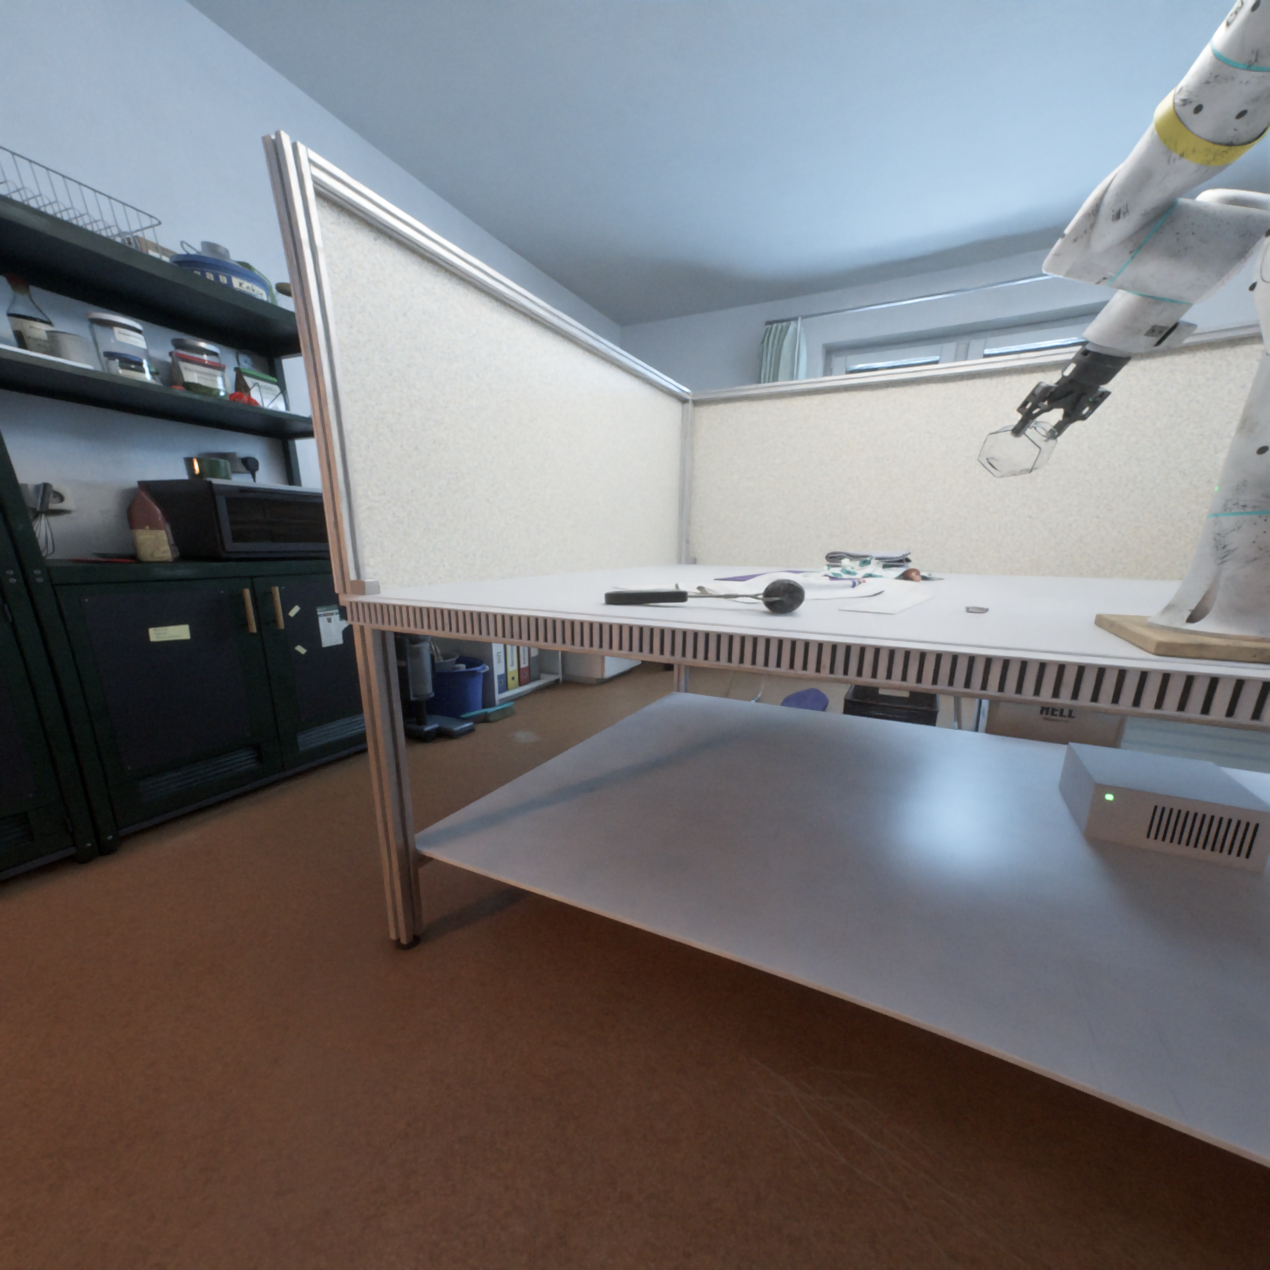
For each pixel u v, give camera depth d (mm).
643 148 2041
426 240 892
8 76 1359
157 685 1367
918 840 1060
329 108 1928
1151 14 1619
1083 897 903
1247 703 414
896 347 3177
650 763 1409
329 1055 835
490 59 1721
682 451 1878
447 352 988
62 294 1424
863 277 2958
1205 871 988
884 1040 866
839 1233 646
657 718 1761
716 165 2120
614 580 1189
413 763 1873
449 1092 781
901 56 1703
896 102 1856
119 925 1108
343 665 1796
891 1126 749
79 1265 631
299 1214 661
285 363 1880
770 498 1819
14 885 1239
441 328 970
